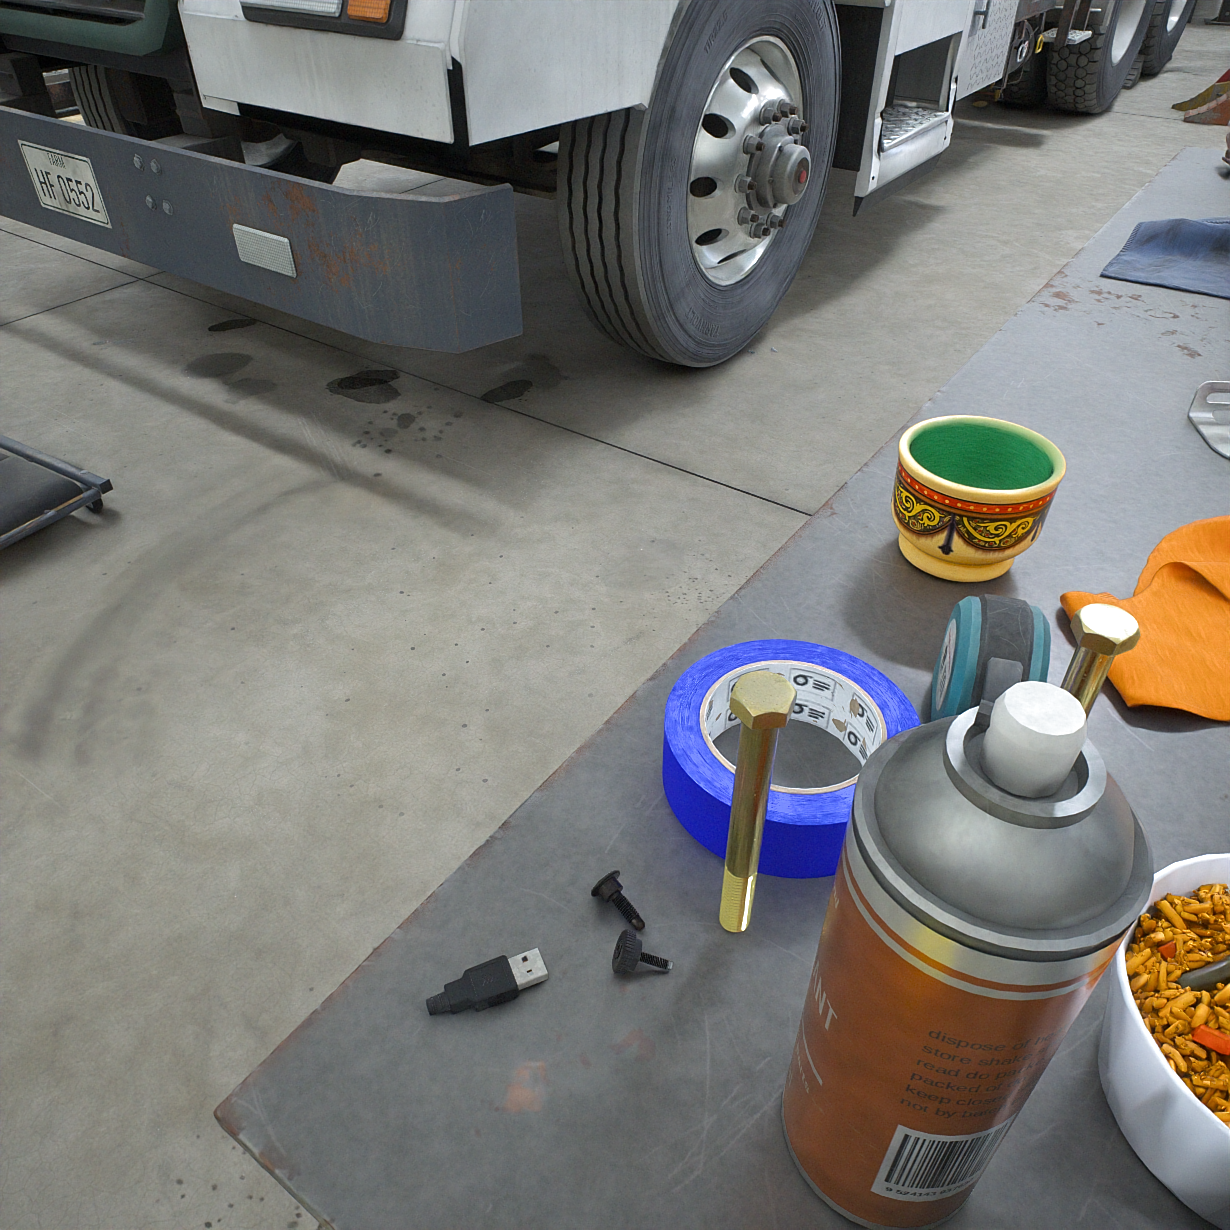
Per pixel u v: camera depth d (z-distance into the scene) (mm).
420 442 2436
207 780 1569
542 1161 316
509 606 1918
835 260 3453
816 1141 292
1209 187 1171
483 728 1657
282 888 1407
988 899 199
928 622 531
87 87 3113
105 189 2132
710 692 436
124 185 2080
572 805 432
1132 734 464
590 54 1727
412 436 2460
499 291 1804
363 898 1393
